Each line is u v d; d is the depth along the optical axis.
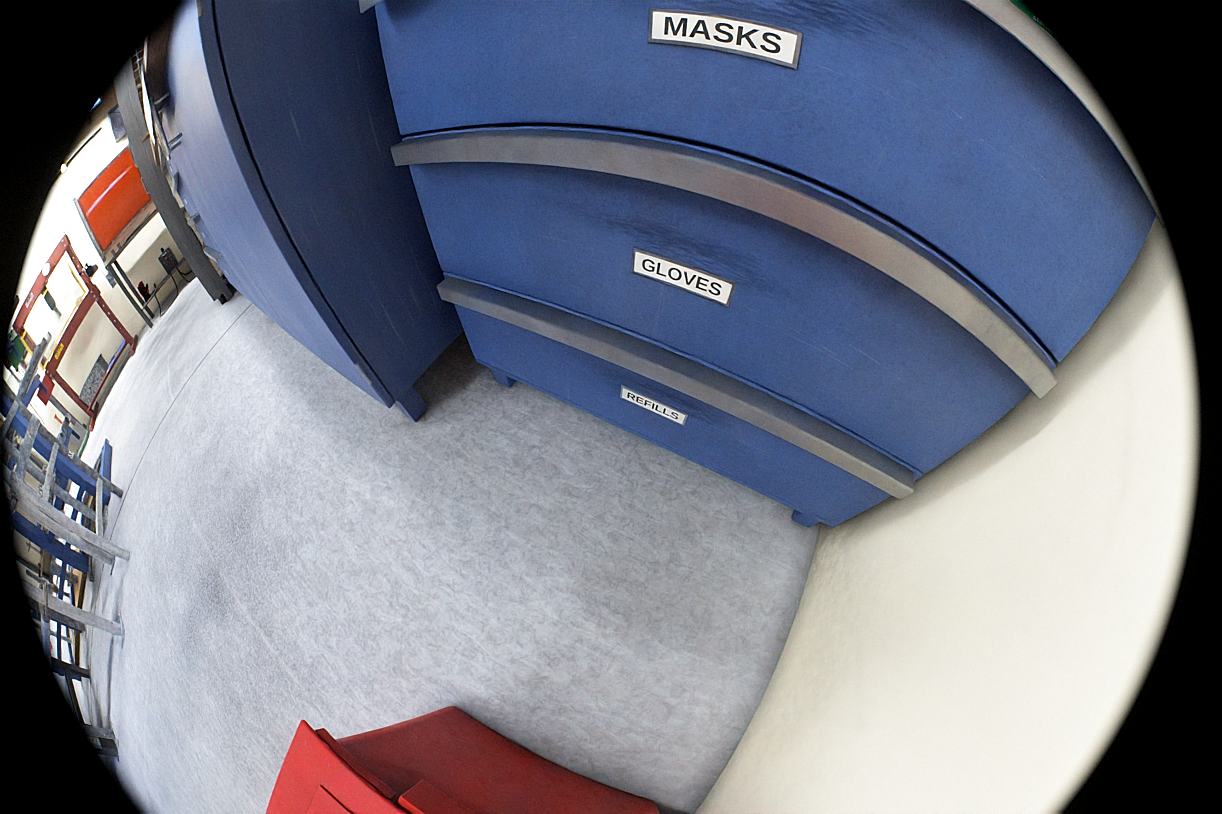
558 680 0.408
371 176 0.302
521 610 0.460
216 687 0.268
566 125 0.203
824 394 0.280
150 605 0.288
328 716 0.324
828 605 0.374
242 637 0.356
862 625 0.281
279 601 0.416
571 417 0.629
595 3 0.103
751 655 0.420
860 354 0.228
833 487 0.371
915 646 0.185
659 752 0.347
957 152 0.076
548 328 0.371
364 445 0.593
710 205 0.205
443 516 0.530
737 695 0.388
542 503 0.547
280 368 0.710
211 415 0.629
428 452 0.589
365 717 0.339
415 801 0.122
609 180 0.224
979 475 0.194
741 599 0.466
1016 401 0.144
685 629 0.447
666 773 0.327
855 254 0.155
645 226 0.245
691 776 0.322
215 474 0.534
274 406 0.643
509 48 0.145
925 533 0.250
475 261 0.373
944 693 0.119
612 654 0.429
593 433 0.613
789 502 0.450
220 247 0.479
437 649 0.419
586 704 0.389
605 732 0.366
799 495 0.422
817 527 0.520
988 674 0.089
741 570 0.490
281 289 0.366
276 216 0.219
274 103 0.127
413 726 0.251
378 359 0.470
